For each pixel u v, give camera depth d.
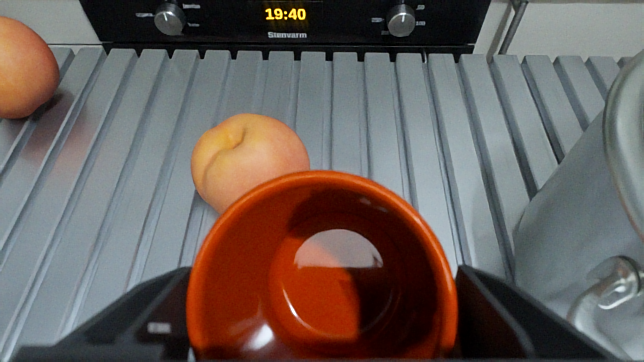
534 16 0.657
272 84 0.394
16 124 0.363
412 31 0.632
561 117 0.371
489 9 0.647
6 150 0.347
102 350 0.065
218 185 0.252
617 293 0.177
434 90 0.397
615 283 0.169
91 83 0.405
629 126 0.186
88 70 0.405
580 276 0.203
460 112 0.374
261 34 0.637
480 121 0.368
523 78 0.401
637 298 0.171
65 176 0.332
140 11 0.605
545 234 0.240
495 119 0.370
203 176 0.263
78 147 0.349
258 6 0.598
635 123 0.187
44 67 0.339
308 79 0.399
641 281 0.167
